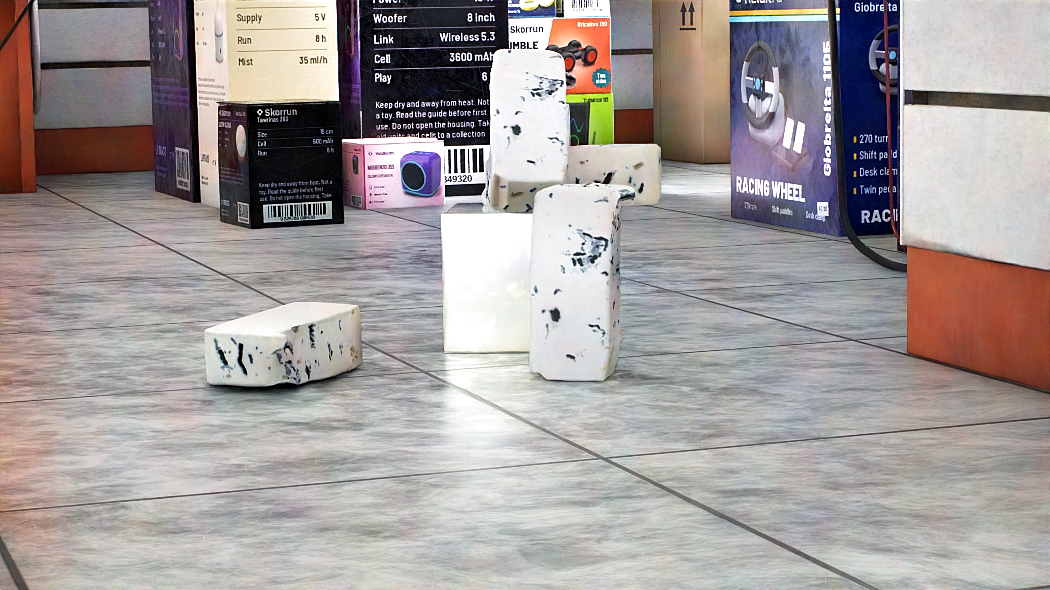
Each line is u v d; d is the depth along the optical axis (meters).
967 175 1.470
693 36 3.649
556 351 1.472
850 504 1.086
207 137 2.971
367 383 1.481
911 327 1.557
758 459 1.201
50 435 1.311
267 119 2.622
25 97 3.275
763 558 0.980
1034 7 1.381
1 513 1.100
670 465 1.189
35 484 1.169
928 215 1.522
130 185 3.412
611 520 1.061
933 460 1.189
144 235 2.577
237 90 2.856
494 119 1.584
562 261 1.465
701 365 1.531
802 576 0.947
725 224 2.579
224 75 2.863
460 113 3.060
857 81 2.393
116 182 3.486
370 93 3.020
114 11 3.703
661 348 1.614
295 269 2.185
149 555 1.007
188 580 0.960
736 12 2.618
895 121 2.415
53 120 3.689
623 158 1.635
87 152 3.717
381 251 2.343
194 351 1.642
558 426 1.310
